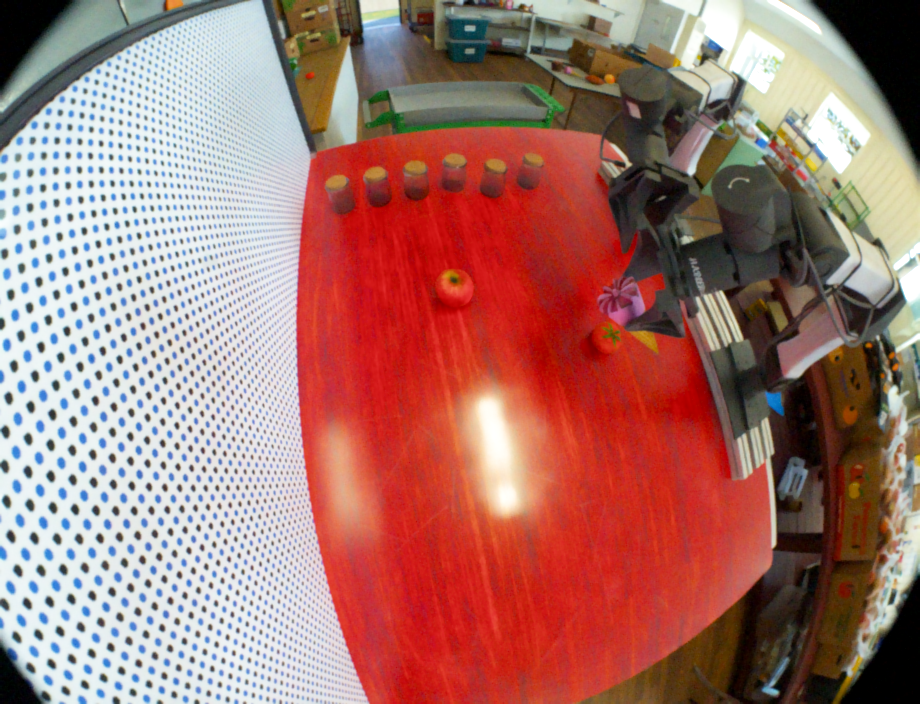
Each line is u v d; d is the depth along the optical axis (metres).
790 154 1.715
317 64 1.324
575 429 0.473
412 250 0.587
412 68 2.723
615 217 0.326
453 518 0.431
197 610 0.135
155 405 0.171
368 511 0.433
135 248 0.150
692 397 0.487
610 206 0.323
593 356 0.515
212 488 0.220
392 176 0.669
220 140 0.261
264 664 0.169
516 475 0.451
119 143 0.099
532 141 0.740
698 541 0.391
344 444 0.466
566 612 0.371
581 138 0.768
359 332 0.528
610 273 0.576
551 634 0.357
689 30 1.667
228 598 0.178
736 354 0.458
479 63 2.831
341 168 0.689
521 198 0.643
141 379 0.158
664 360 0.513
